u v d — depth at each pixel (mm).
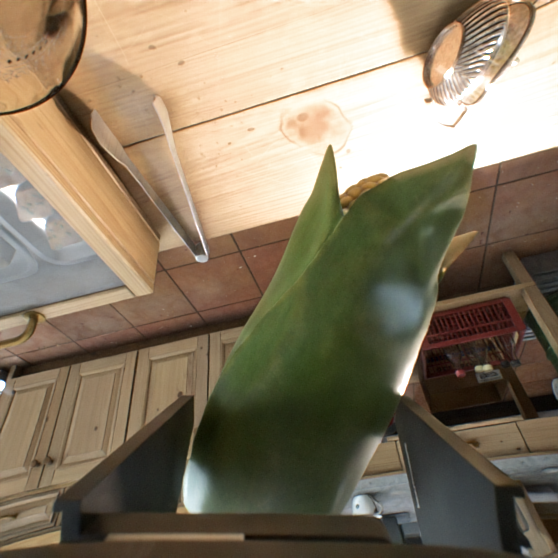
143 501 100
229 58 350
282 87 373
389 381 124
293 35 341
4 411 2051
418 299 125
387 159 441
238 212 480
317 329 116
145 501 101
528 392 3142
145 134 397
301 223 133
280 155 426
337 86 376
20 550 63
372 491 1457
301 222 133
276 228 1630
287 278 128
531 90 396
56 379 2083
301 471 120
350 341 115
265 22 332
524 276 1759
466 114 408
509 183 1552
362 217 116
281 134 408
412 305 124
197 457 136
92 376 2038
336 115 398
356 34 344
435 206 115
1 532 1720
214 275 1819
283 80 368
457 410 3295
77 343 2148
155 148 409
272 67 359
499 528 75
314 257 121
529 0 342
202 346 1962
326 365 116
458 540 94
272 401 119
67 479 1746
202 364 1902
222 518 75
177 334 2136
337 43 348
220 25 331
